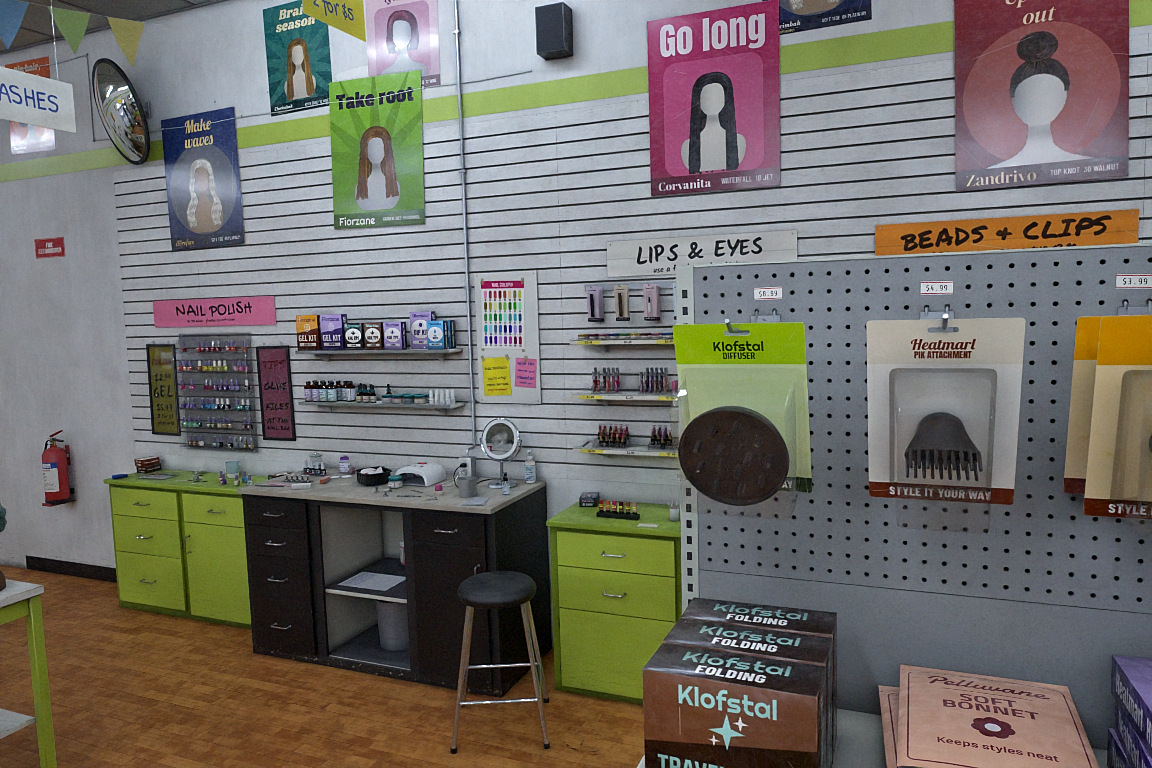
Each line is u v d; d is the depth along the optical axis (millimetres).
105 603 5053
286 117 4534
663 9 3658
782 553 1185
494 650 3665
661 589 3467
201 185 4816
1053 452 1037
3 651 4355
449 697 3695
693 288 1199
